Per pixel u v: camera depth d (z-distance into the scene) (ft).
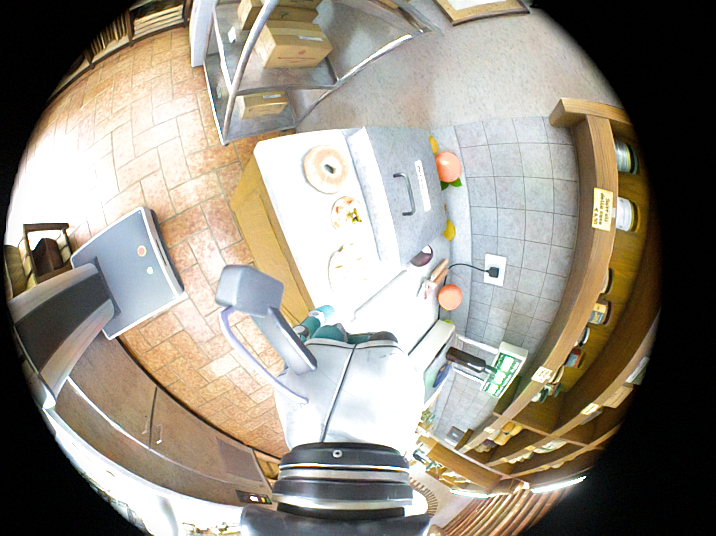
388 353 0.283
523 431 1.497
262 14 0.404
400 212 1.188
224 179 3.064
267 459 4.104
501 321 1.913
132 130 1.602
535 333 1.448
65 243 0.936
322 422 0.194
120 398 1.098
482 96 0.970
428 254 1.464
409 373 0.269
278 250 1.453
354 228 1.172
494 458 1.792
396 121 1.925
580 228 0.658
